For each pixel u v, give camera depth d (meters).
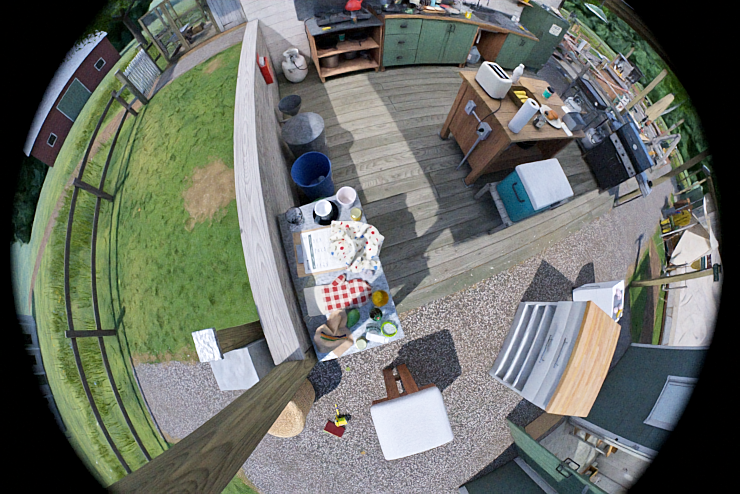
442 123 2.148
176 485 0.082
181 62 2.743
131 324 1.684
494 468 1.394
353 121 2.138
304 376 0.767
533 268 1.853
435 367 1.695
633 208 2.047
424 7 1.437
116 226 1.944
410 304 1.800
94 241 1.591
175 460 0.129
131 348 1.615
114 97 1.581
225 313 1.770
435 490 1.365
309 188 1.601
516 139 1.150
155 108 2.411
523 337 1.466
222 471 0.181
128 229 1.932
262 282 0.842
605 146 1.617
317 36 1.883
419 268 1.855
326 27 1.501
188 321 1.740
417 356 1.717
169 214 1.960
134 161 2.164
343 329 0.972
